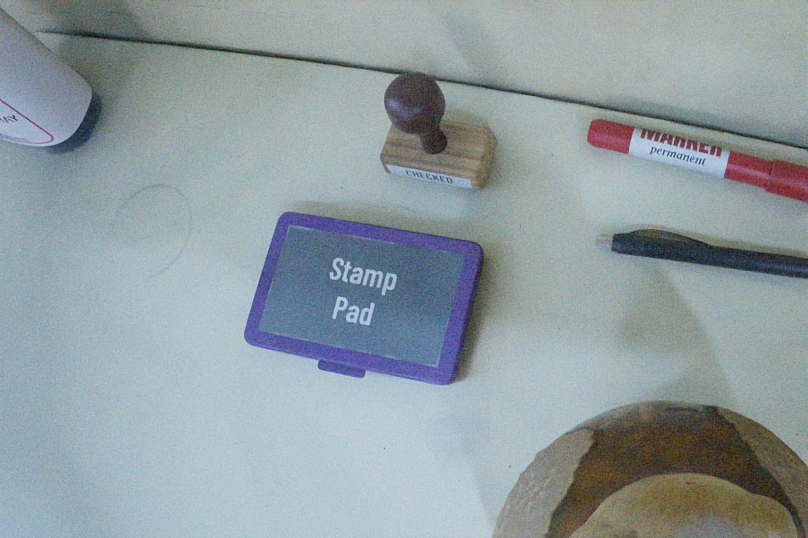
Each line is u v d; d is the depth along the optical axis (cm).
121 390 32.5
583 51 32.9
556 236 34.8
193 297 33.9
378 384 32.8
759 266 33.6
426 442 32.1
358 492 31.5
